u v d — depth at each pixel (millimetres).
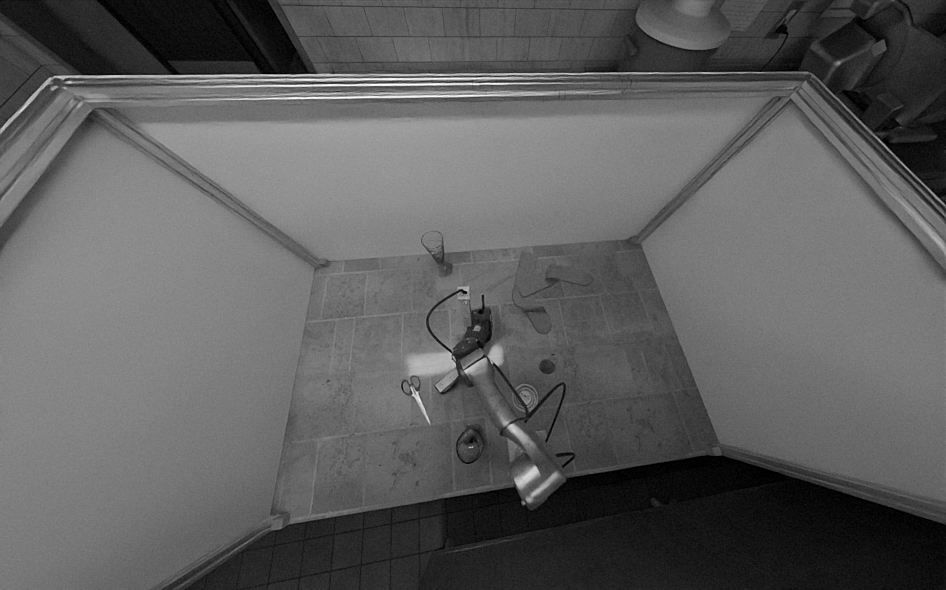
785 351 588
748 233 643
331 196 657
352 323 869
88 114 404
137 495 422
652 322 931
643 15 795
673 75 471
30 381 334
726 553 871
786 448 605
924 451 411
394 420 762
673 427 796
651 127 576
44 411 342
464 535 1243
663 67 832
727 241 698
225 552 524
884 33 888
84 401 377
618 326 918
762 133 592
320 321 866
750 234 639
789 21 1047
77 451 366
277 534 1207
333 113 469
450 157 589
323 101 426
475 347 534
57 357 357
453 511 1277
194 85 387
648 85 464
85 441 374
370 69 1019
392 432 749
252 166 551
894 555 773
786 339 584
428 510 1273
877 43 898
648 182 750
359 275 941
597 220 909
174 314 498
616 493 1344
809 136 511
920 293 400
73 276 378
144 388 444
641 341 900
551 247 1035
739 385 704
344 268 948
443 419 770
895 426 438
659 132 591
